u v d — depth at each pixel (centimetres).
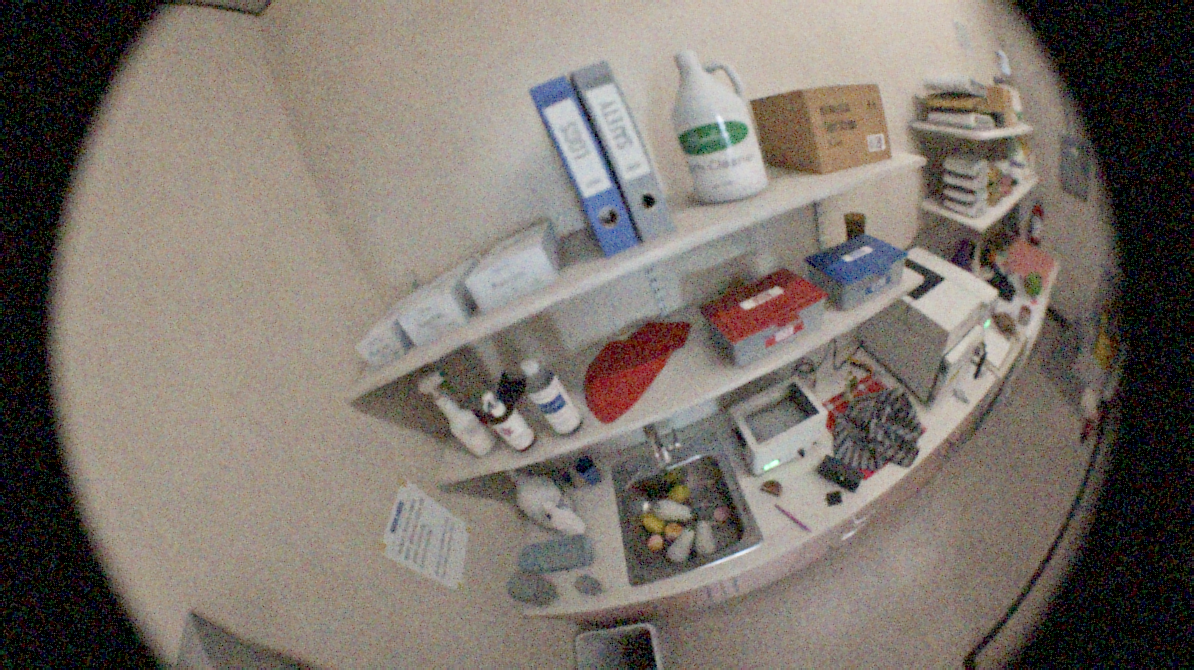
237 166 33.5
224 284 31.6
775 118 50.1
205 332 26.1
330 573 32.8
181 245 20.7
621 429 63.9
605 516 96.8
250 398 33.4
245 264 37.4
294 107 47.2
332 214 66.9
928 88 38.8
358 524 45.6
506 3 45.3
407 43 46.9
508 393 86.1
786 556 73.4
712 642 93.9
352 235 71.1
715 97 40.3
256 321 38.8
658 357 75.8
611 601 70.2
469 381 99.2
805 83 56.3
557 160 68.4
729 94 40.2
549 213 75.0
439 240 75.5
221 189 29.8
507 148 65.7
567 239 74.6
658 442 100.3
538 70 56.3
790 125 46.7
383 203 68.3
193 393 21.3
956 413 52.8
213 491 19.1
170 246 18.0
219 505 19.1
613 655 95.7
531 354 95.5
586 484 111.4
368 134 58.0
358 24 39.5
